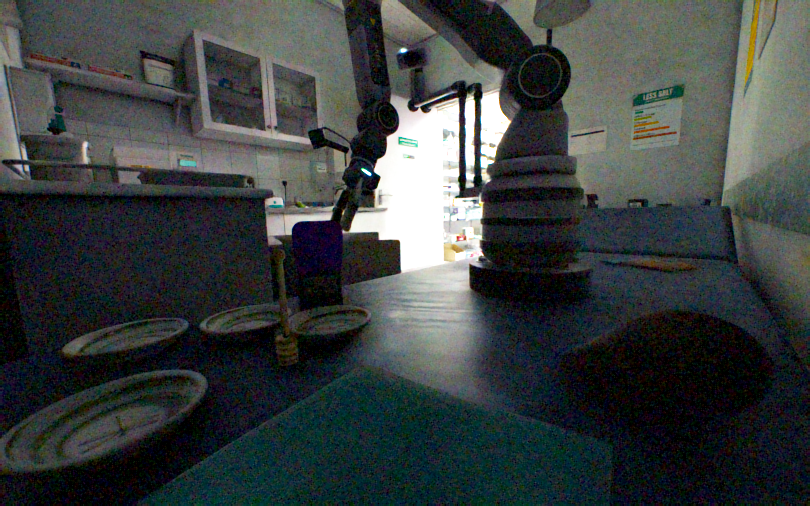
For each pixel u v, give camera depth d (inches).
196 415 8.66
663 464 6.55
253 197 31.76
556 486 5.83
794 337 16.74
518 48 18.68
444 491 5.86
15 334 25.59
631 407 8.44
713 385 6.84
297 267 16.73
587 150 104.06
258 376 10.67
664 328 7.63
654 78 90.40
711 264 28.61
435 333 13.96
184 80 87.57
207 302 30.05
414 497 5.75
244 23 97.63
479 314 16.38
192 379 9.05
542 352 11.83
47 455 6.78
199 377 8.94
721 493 5.86
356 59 20.68
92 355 10.63
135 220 25.77
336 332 12.07
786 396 8.81
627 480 6.19
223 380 10.49
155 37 82.38
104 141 76.68
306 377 10.50
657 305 17.12
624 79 95.23
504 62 18.89
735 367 6.70
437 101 34.99
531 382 9.79
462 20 18.91
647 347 7.70
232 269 31.46
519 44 18.64
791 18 24.65
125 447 6.34
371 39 20.11
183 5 86.20
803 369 10.96
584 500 5.52
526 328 14.27
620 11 94.05
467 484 5.99
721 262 29.51
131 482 6.49
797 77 21.22
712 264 28.60
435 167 146.51
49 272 22.53
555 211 18.11
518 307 17.39
